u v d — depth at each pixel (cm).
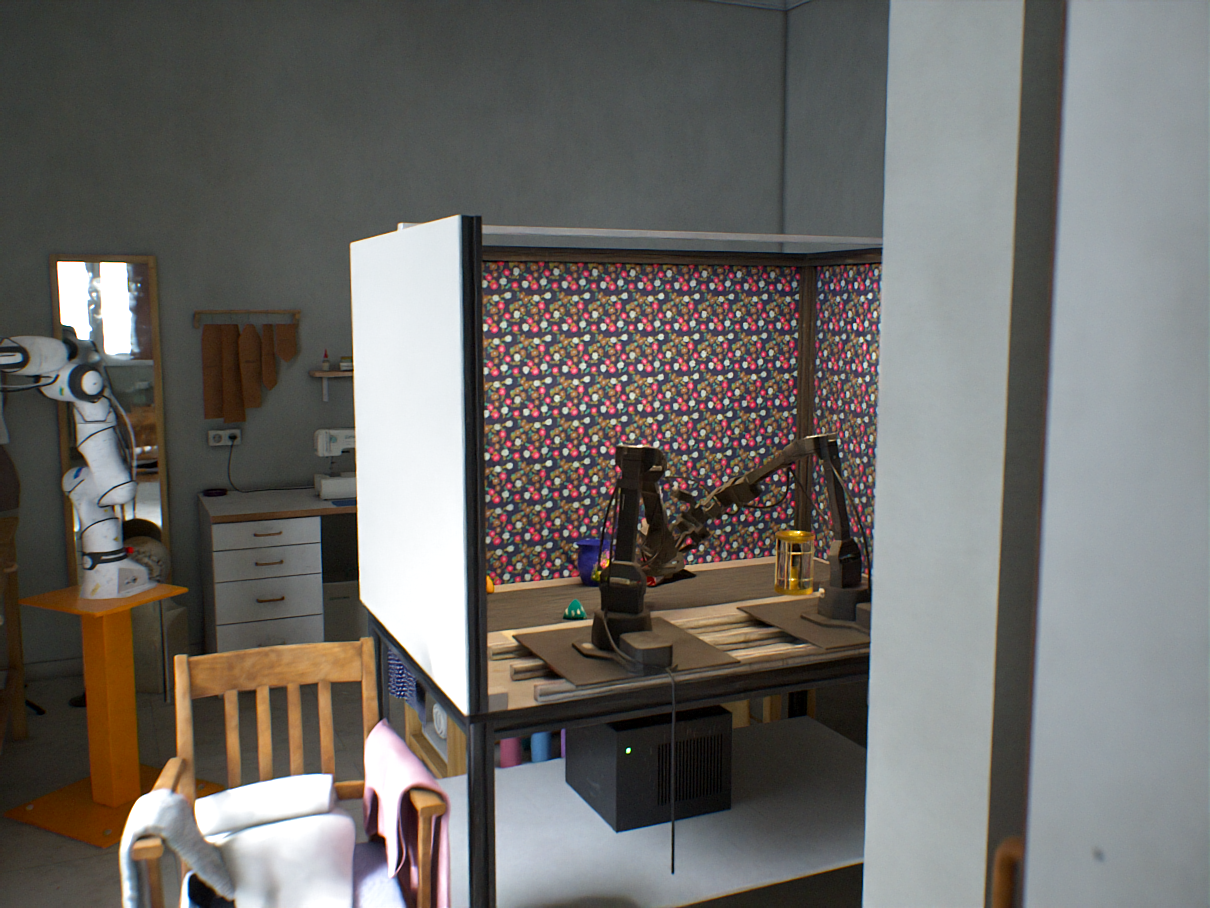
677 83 559.5
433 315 222.9
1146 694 71.5
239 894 192.4
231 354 479.1
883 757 139.1
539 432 318.9
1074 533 74.2
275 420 497.6
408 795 220.1
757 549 353.5
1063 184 72.8
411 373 241.0
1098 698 73.9
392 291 252.6
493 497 315.5
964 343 122.4
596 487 328.2
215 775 372.2
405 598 256.3
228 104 474.9
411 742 373.8
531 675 238.3
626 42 545.8
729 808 293.5
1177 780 70.5
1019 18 112.9
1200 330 67.3
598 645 244.0
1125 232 70.1
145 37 459.0
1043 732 77.0
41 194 449.9
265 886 195.2
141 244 467.1
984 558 121.4
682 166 565.9
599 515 329.6
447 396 216.8
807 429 352.4
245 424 492.5
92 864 312.6
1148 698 71.4
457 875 259.6
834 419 341.9
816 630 261.0
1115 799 73.6
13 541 394.1
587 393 323.6
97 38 451.8
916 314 129.3
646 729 280.5
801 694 361.3
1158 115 68.0
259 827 211.2
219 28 470.1
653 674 229.5
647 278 327.2
